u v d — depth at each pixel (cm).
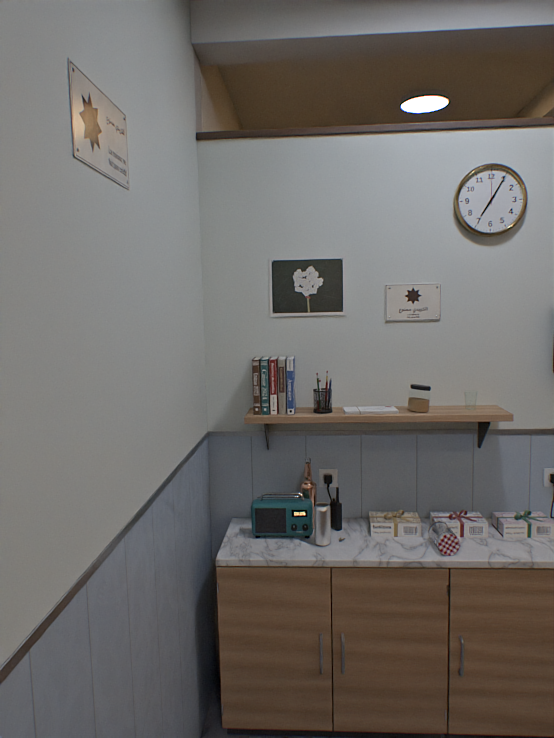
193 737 226.3
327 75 320.5
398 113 387.0
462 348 252.4
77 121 123.7
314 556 224.4
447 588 219.1
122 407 150.4
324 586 222.7
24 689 99.0
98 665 131.8
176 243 210.8
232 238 253.3
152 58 183.2
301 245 251.7
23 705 98.6
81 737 122.0
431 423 257.1
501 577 217.8
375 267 250.8
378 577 220.9
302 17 237.2
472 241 247.0
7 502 94.6
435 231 247.5
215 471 266.0
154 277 181.7
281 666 227.6
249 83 329.4
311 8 236.6
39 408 105.8
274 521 240.4
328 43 244.0
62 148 117.1
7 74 96.5
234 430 263.2
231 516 268.0
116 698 142.9
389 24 235.4
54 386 112.0
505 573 217.5
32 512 102.7
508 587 218.0
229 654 228.4
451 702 224.8
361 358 255.7
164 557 188.5
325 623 224.4
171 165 205.2
